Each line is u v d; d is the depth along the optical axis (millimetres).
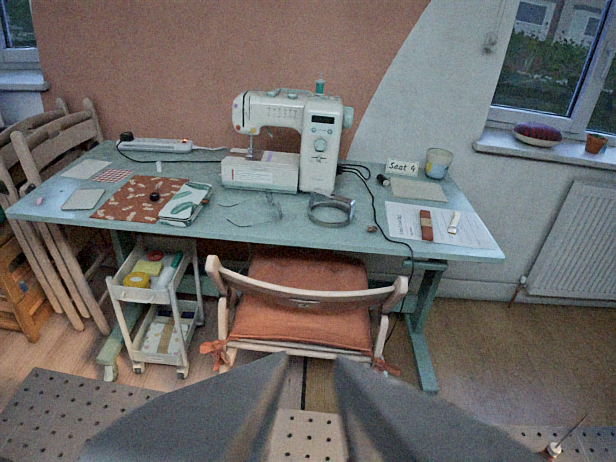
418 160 1538
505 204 1636
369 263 1839
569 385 1487
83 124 1380
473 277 1871
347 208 1083
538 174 1550
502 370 1544
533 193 1601
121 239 1323
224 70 1363
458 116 1431
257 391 77
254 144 1522
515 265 1823
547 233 1713
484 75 1341
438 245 983
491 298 1928
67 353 1405
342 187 1232
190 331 1430
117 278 1173
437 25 1255
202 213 1013
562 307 1931
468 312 1846
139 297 1149
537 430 485
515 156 1511
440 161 1309
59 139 1270
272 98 1036
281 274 1121
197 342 1540
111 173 1174
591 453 454
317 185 1131
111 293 1159
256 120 1060
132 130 1497
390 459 64
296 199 1131
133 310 1481
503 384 1481
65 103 1398
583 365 1586
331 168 1100
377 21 1257
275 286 798
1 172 1099
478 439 58
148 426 54
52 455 395
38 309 1472
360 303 866
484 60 1311
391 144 1505
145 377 1366
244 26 1278
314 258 1182
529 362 1589
